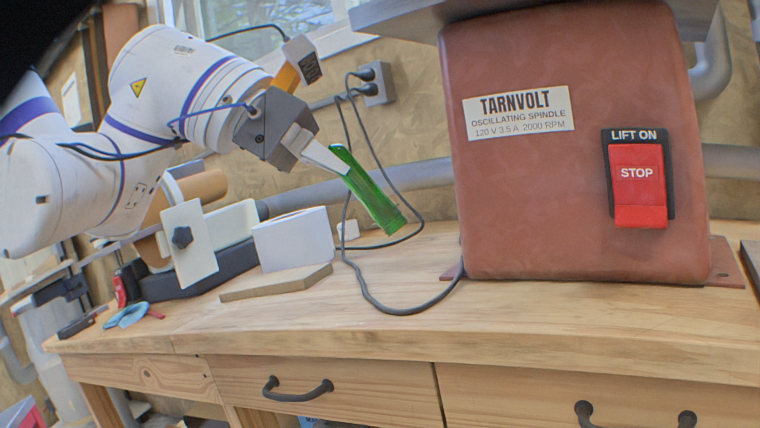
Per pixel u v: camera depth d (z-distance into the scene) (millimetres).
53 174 226
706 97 595
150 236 861
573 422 504
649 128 366
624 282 504
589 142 426
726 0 517
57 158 229
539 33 379
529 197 486
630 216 405
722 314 397
